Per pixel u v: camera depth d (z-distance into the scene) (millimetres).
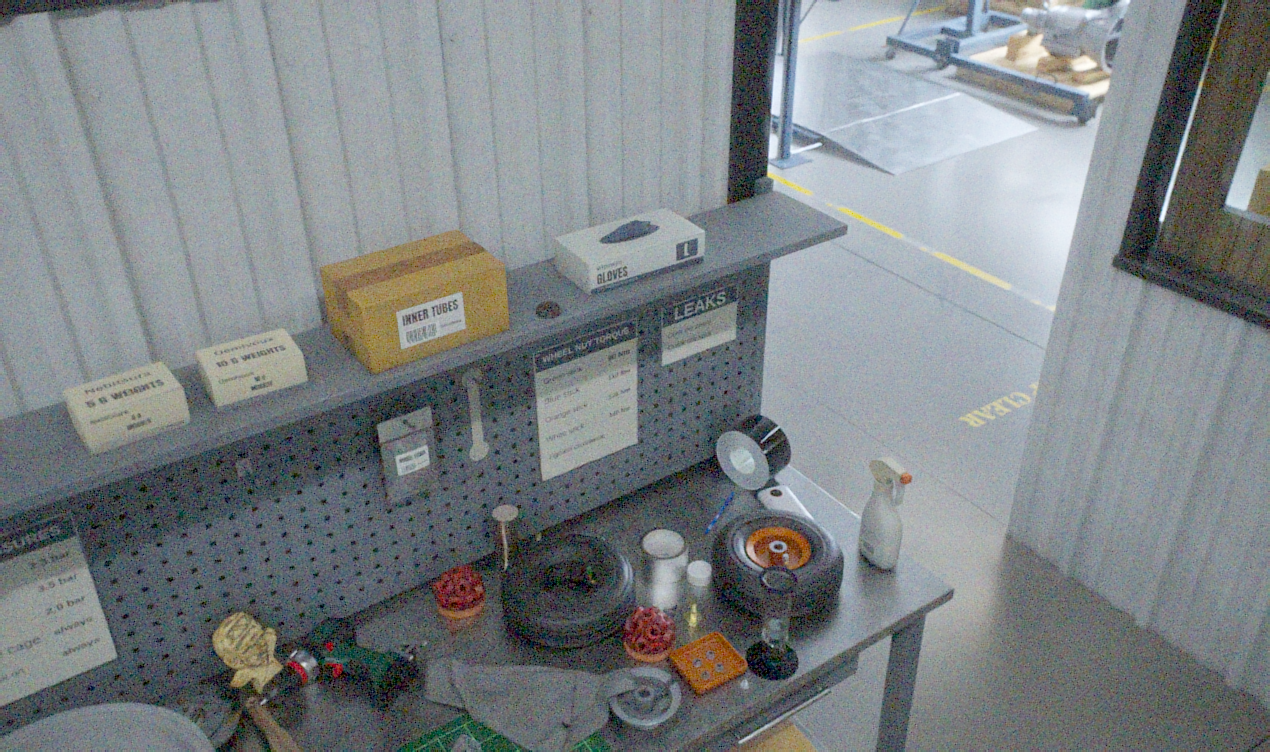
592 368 2219
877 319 4947
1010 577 3553
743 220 2170
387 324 1677
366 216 1856
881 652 3286
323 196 1798
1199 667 3250
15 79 1494
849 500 3877
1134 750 3007
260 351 1649
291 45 1668
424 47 1764
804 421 4283
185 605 1924
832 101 7208
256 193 1735
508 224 2023
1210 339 2925
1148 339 3069
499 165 1959
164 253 1691
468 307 1750
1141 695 3161
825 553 2183
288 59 1672
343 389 1671
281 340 1675
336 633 2039
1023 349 4720
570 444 2277
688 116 2132
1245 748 3021
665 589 2220
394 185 1853
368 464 2011
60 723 1756
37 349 1656
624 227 1962
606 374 2248
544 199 2045
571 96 1957
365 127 1788
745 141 2238
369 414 1964
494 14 1830
